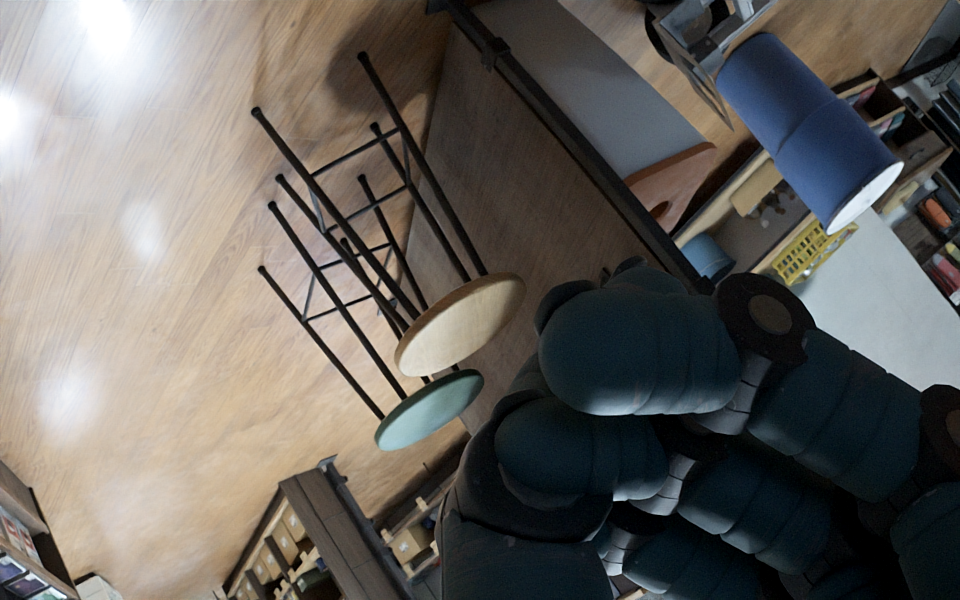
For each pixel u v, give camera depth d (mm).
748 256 4056
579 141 1568
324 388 3131
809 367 101
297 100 1748
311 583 3811
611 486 116
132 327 2038
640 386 98
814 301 3859
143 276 1902
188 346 2289
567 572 106
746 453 118
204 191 1800
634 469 116
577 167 1584
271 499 3840
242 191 1888
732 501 116
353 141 1996
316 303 2553
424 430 2026
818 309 3849
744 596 130
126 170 1583
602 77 1756
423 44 1845
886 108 3964
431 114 2098
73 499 2588
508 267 1992
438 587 5461
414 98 1999
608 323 97
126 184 1616
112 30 1279
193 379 2459
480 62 1711
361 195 2215
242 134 1727
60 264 1668
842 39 3374
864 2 3169
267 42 1548
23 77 1224
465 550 111
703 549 132
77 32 1230
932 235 3695
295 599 3953
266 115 1725
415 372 1654
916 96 4334
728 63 2835
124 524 3030
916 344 3549
